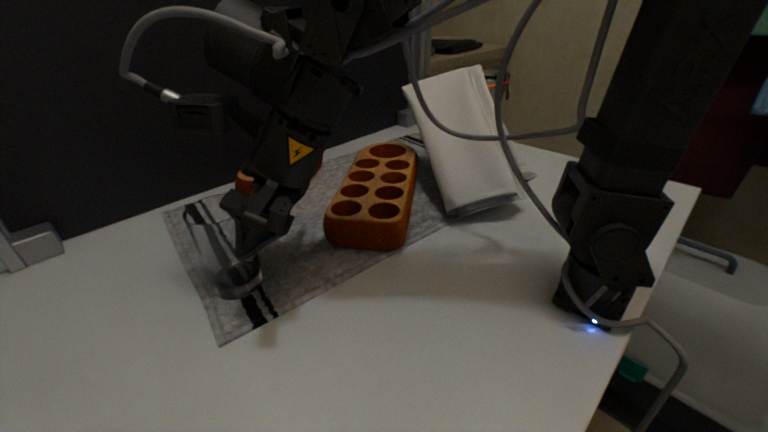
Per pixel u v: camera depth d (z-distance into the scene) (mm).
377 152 634
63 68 425
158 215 537
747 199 995
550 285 379
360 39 239
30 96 414
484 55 1214
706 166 882
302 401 278
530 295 367
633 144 244
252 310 357
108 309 371
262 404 277
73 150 459
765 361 761
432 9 278
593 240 273
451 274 399
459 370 296
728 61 211
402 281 392
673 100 226
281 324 345
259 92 277
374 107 811
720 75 215
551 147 1358
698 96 223
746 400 800
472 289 378
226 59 264
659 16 218
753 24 201
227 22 236
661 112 232
